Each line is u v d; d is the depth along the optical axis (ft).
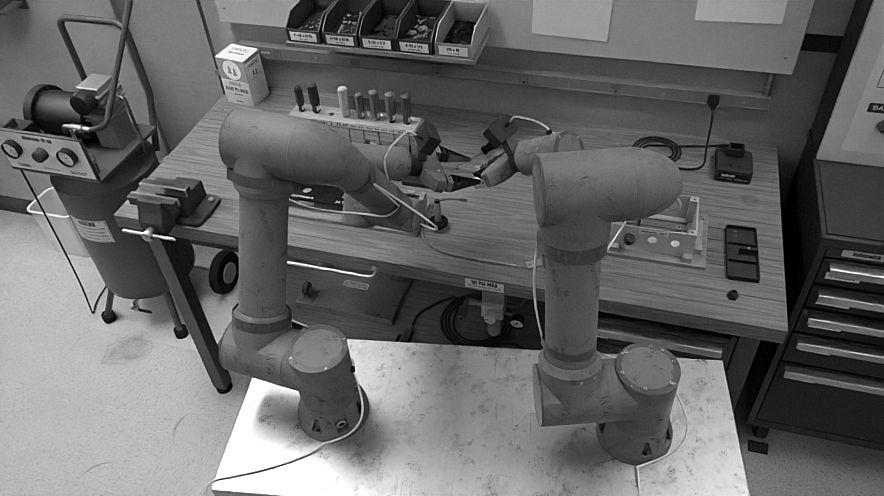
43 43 9.007
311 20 7.193
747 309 5.577
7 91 9.794
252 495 4.670
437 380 5.207
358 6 7.229
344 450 4.836
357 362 5.363
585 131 7.390
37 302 10.178
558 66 7.223
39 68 9.323
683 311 5.596
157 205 6.250
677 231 6.148
